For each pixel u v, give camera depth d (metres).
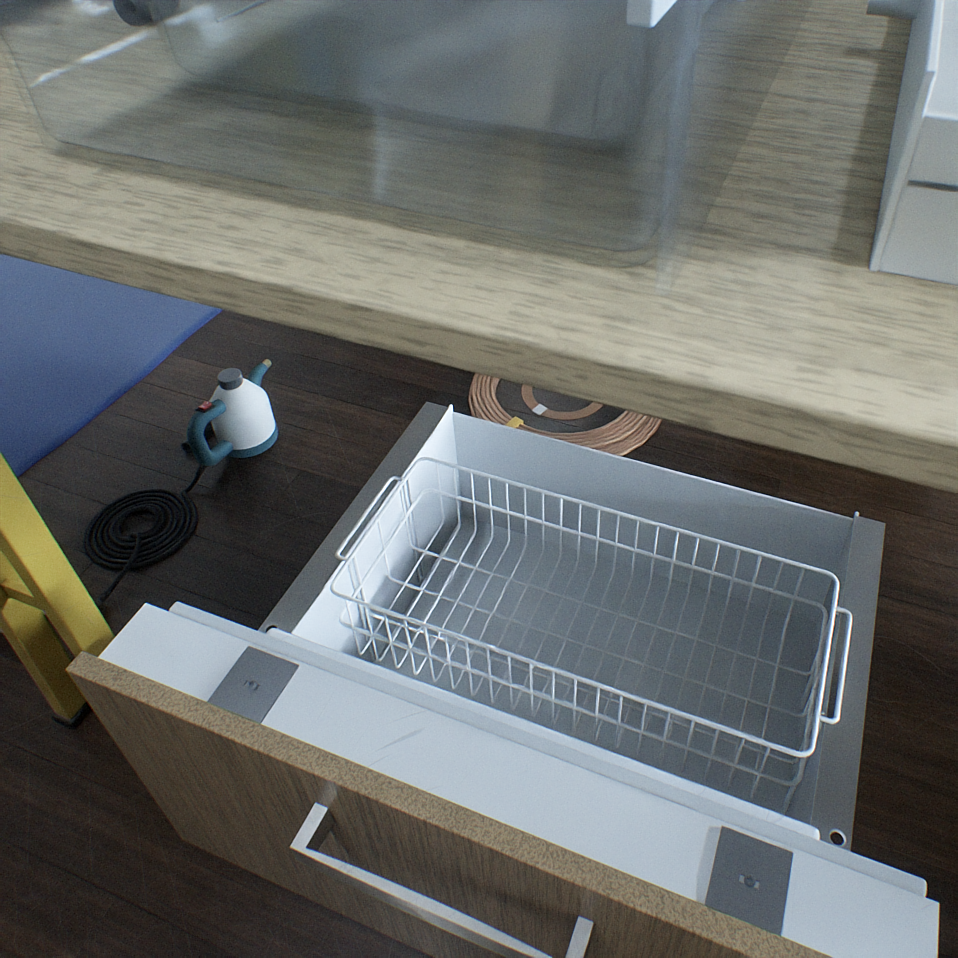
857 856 0.582
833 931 0.550
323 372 1.506
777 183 0.320
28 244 0.305
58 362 1.526
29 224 0.299
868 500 1.273
